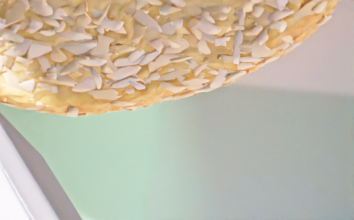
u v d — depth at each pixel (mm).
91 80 141
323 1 131
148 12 132
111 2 130
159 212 189
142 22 132
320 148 175
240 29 133
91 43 135
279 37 135
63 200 105
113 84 141
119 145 174
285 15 131
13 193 93
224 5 130
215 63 139
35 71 140
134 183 182
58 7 130
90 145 174
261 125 170
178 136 172
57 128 171
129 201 186
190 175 180
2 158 98
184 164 178
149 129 171
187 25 133
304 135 172
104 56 137
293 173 180
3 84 141
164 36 134
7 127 103
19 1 130
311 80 162
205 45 136
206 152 176
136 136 172
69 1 130
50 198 97
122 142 173
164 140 173
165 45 135
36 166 103
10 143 98
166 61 138
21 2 130
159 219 190
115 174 180
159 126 170
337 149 175
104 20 132
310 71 160
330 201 186
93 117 169
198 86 143
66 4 130
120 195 185
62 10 131
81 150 175
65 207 102
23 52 136
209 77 142
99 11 131
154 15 132
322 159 177
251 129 171
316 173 180
